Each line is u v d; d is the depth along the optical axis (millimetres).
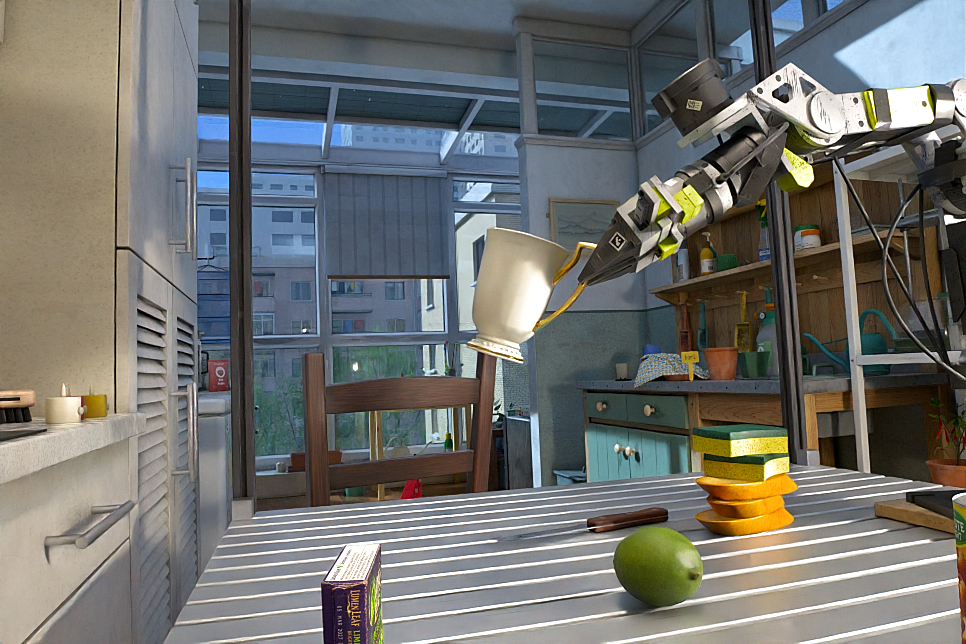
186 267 1563
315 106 4729
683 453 2135
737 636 449
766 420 1783
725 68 3808
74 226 964
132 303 1004
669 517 814
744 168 607
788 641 435
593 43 3534
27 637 575
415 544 738
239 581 624
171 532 1285
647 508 808
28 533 577
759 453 725
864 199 2080
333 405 1274
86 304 961
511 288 620
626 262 642
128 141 998
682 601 501
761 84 604
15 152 949
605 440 2664
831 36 2226
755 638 443
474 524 824
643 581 496
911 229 1873
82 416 806
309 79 4205
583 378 3310
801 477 1040
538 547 704
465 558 682
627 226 590
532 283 623
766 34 1244
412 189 5696
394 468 1352
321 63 3485
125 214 988
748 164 607
